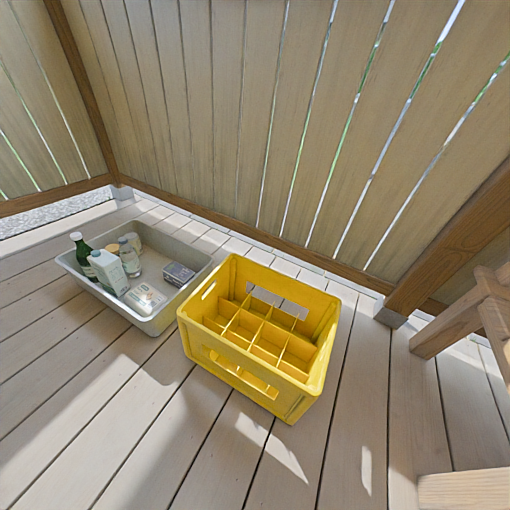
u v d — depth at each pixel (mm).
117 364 724
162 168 1165
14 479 540
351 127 654
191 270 1057
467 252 650
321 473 588
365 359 809
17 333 779
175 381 700
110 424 613
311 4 570
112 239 1026
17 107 968
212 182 1042
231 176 968
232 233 1324
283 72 668
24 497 523
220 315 881
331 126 678
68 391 662
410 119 584
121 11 832
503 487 418
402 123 596
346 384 739
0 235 1142
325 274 1129
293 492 550
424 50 519
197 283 890
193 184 1115
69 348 751
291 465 582
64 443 583
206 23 707
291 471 574
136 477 547
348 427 653
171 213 1431
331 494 555
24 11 909
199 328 560
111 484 538
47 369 702
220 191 1046
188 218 1405
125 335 798
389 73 561
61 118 1092
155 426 615
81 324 817
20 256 1042
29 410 629
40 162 1086
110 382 685
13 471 549
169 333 818
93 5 878
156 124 1025
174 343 791
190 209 1216
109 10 854
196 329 573
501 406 747
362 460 605
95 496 525
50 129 1073
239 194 998
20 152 1020
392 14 516
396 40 531
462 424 696
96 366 715
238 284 868
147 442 591
